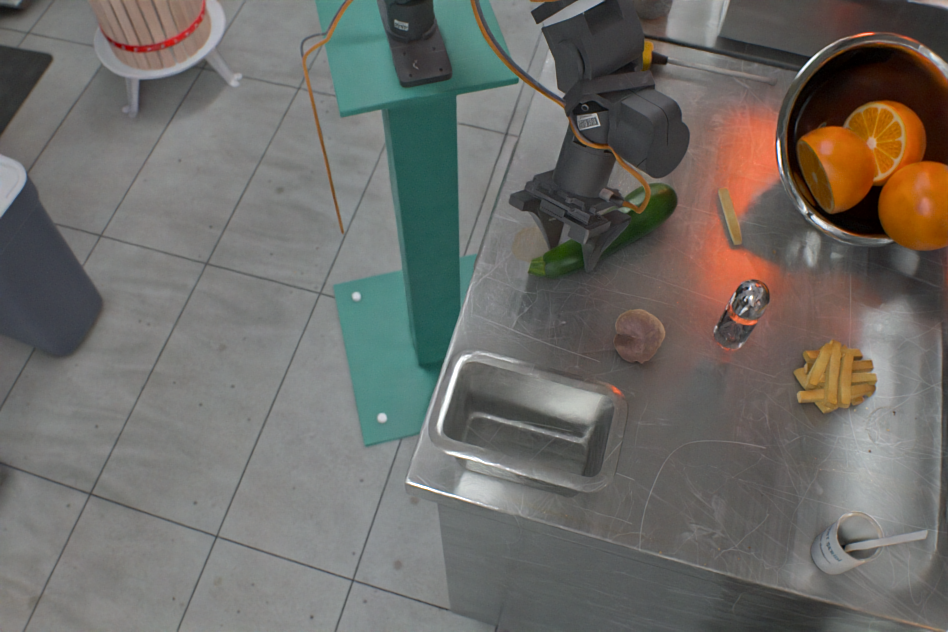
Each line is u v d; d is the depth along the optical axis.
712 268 0.946
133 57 2.073
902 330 0.905
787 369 0.883
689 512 0.807
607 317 0.915
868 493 0.815
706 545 0.791
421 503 1.706
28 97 2.271
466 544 0.973
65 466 1.743
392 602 1.609
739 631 0.963
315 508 1.701
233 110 2.237
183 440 1.773
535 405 0.813
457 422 0.808
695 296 0.927
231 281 1.969
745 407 0.861
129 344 1.887
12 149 2.178
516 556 0.953
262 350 1.879
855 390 0.847
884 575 0.775
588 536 0.798
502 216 0.982
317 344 1.886
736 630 0.963
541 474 0.724
